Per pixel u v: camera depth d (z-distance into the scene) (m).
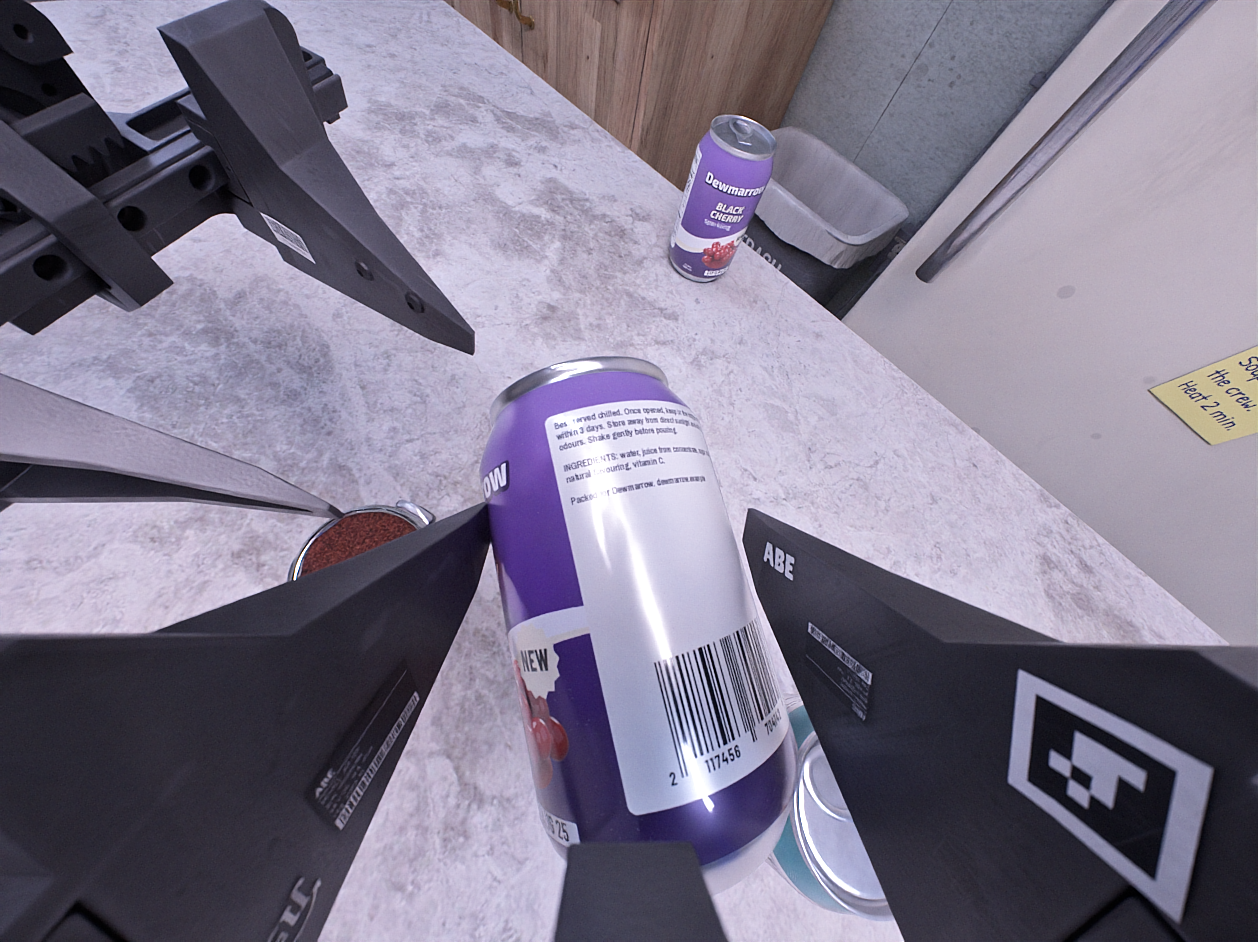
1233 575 0.419
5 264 0.080
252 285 0.306
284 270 0.317
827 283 0.962
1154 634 0.325
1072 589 0.329
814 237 0.870
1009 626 0.053
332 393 0.281
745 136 0.310
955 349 0.488
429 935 0.181
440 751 0.210
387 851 0.190
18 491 0.091
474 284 0.346
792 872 0.131
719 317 0.385
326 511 0.089
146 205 0.096
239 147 0.098
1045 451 0.480
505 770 0.212
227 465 0.080
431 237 0.360
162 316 0.282
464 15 0.938
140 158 0.100
